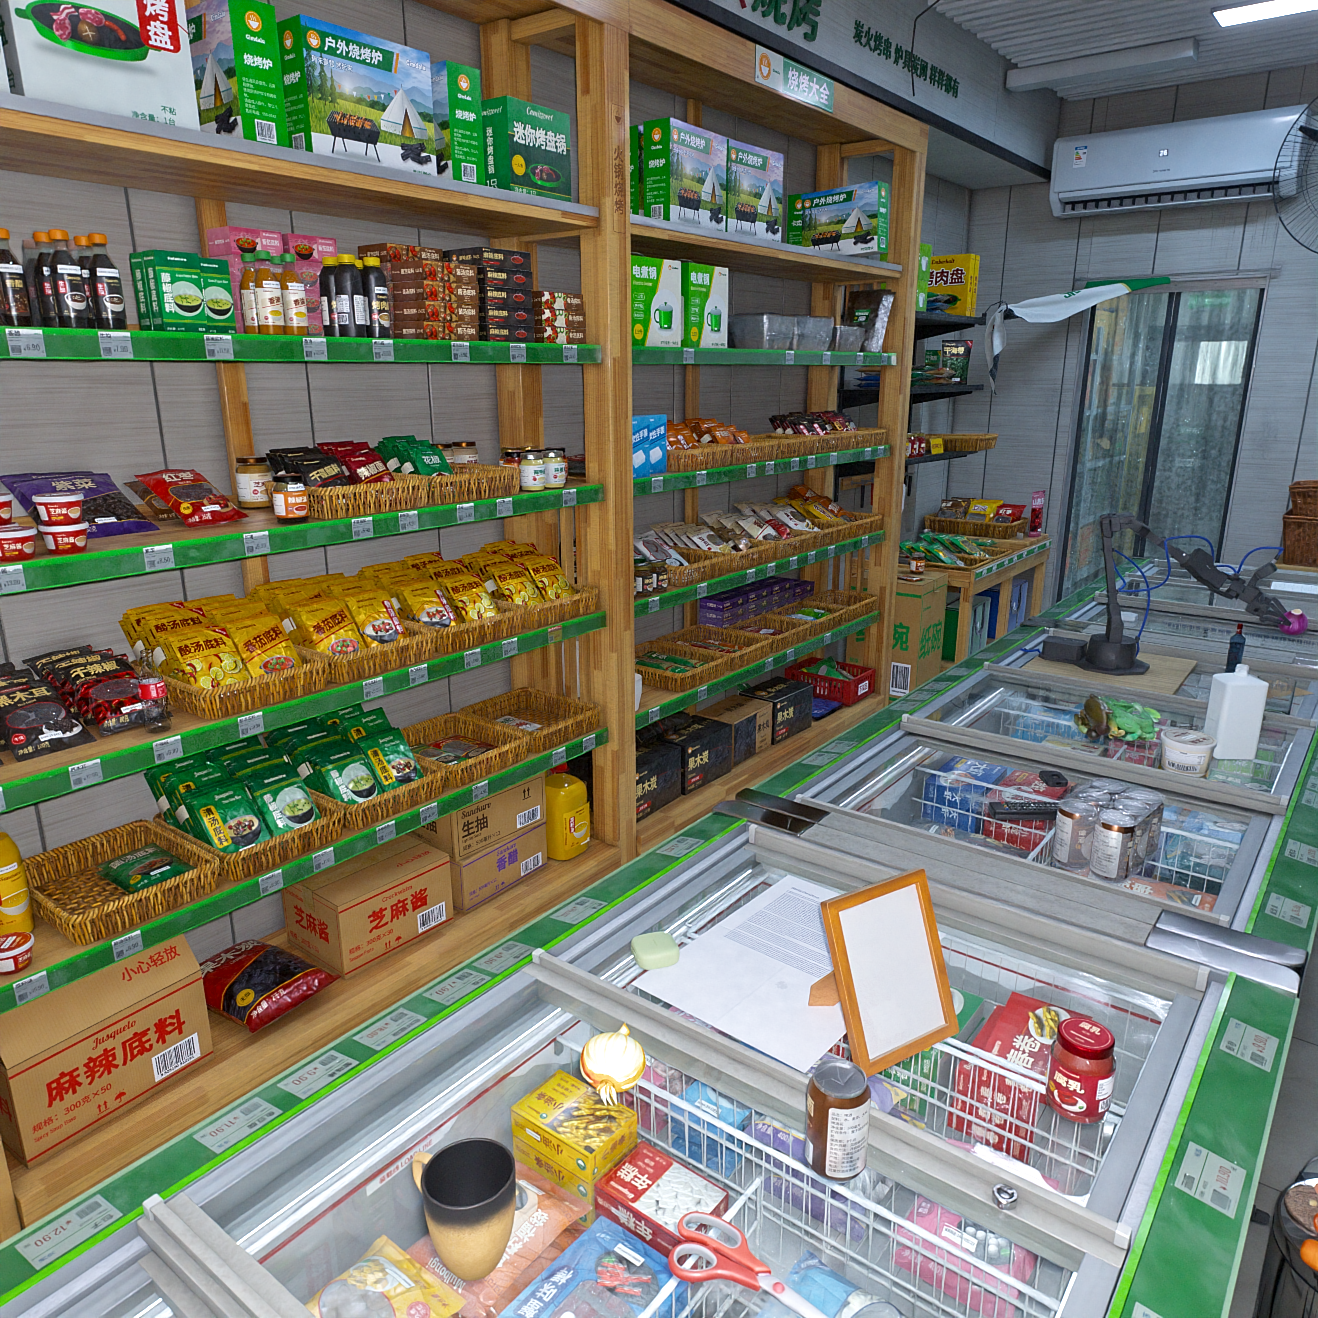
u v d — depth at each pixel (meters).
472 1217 0.897
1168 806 2.369
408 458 2.585
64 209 2.128
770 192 3.450
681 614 4.232
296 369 2.617
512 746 2.877
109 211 2.198
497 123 2.491
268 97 1.995
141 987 2.134
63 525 1.837
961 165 5.167
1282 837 1.822
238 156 1.951
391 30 2.671
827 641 4.365
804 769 2.150
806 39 3.409
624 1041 1.178
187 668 2.179
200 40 1.988
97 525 2.044
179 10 1.827
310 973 2.483
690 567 3.441
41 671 2.191
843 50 3.618
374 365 2.806
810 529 4.263
